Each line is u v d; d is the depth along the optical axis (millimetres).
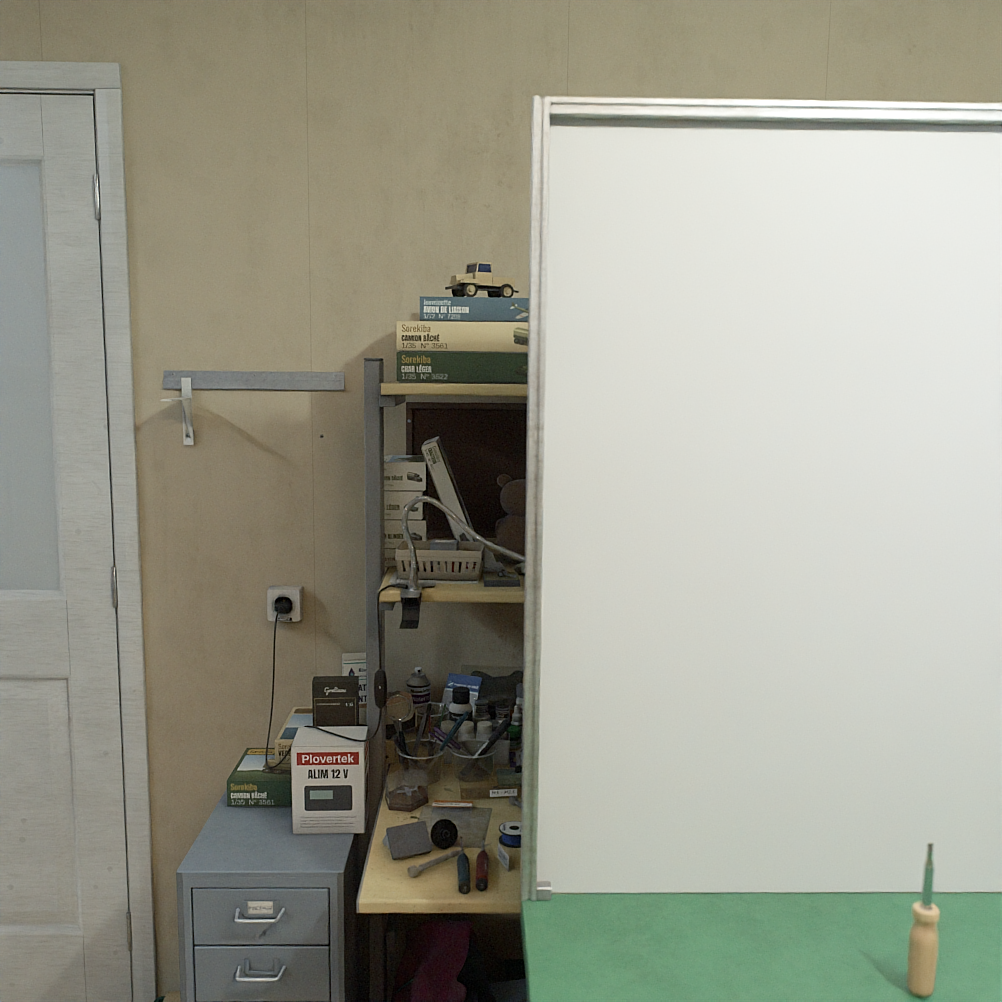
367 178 2033
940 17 2008
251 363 2081
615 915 1281
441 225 2048
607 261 1221
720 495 1265
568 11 1995
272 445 2105
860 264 1229
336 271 2057
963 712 1313
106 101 1991
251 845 1742
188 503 2119
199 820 2217
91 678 2170
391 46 1998
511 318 1793
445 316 1785
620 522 1266
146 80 2000
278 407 2094
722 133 1203
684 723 1305
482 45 2001
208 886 1655
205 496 2117
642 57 2009
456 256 2057
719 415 1250
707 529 1270
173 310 2063
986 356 1249
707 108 1184
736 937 1235
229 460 2108
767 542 1274
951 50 2017
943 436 1261
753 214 1218
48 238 2041
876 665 1301
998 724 1316
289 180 2031
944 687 1307
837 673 1301
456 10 1991
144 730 2172
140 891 2223
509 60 2006
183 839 2223
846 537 1276
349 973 1742
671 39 2005
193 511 2121
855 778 1322
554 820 1319
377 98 2012
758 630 1290
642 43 2005
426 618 2162
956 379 1252
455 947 1970
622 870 1331
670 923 1264
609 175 1207
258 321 2069
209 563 2138
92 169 2024
